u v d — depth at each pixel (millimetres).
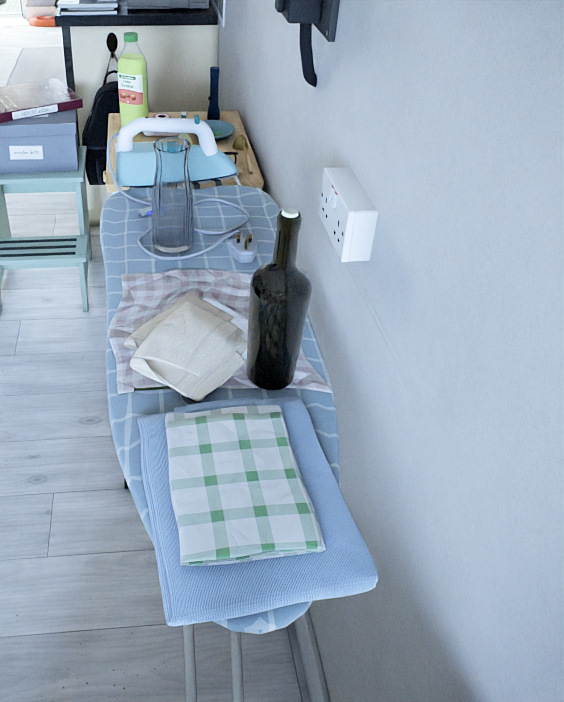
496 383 661
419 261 832
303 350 1074
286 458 858
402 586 929
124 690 1457
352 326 1107
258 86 1856
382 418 983
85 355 2341
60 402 2156
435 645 828
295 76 1430
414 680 899
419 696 884
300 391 998
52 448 2002
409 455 887
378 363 991
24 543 1744
